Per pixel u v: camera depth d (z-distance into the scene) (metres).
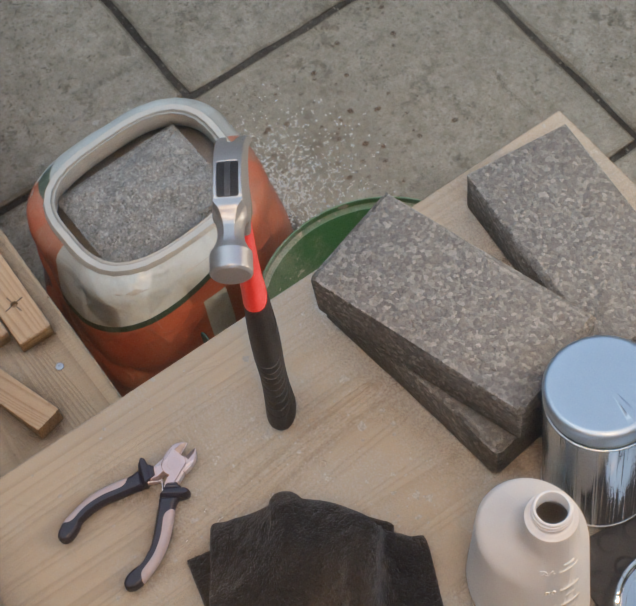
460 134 2.293
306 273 1.987
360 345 1.313
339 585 1.186
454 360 1.199
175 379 1.324
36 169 2.329
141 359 1.977
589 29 2.365
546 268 1.287
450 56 2.362
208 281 1.916
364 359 1.318
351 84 2.355
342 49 2.387
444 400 1.240
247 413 1.303
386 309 1.224
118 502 1.275
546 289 1.225
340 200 2.258
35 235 1.940
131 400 1.319
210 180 1.945
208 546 1.251
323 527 1.202
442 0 2.414
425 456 1.271
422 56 2.367
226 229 1.006
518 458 1.263
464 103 2.319
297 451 1.283
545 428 1.160
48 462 1.298
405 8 2.413
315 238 1.956
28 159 2.339
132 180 1.942
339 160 2.291
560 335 1.201
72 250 1.896
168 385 1.322
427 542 1.226
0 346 1.685
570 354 1.146
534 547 1.052
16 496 1.286
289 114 2.339
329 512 1.207
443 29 2.388
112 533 1.263
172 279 1.885
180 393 1.318
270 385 1.235
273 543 1.208
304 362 1.321
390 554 1.221
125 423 1.309
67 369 1.668
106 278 1.881
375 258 1.248
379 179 2.269
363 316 1.232
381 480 1.265
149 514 1.268
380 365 1.306
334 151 2.300
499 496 1.106
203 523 1.260
